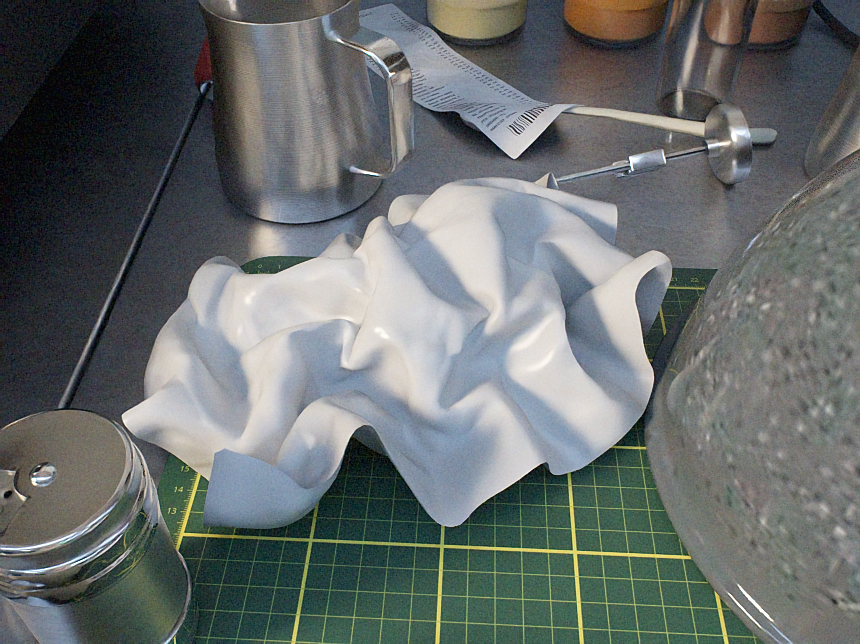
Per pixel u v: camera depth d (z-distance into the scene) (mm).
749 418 290
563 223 391
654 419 354
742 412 293
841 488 261
